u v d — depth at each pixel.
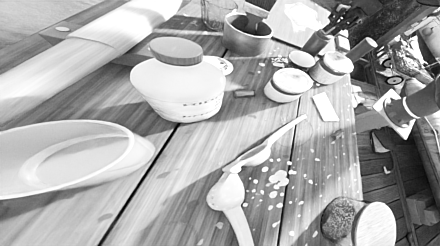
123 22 0.236
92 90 0.236
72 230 0.175
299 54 0.458
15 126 0.187
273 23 0.544
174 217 0.219
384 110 0.657
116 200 0.200
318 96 0.496
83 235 0.177
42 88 0.168
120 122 0.235
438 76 0.479
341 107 0.540
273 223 0.277
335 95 0.555
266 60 0.457
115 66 0.264
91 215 0.185
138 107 0.255
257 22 0.378
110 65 0.261
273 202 0.293
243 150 0.308
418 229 1.334
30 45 0.224
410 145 1.948
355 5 0.361
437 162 1.254
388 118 0.646
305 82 0.387
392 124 0.640
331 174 0.390
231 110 0.333
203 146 0.276
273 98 0.384
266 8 0.345
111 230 0.188
